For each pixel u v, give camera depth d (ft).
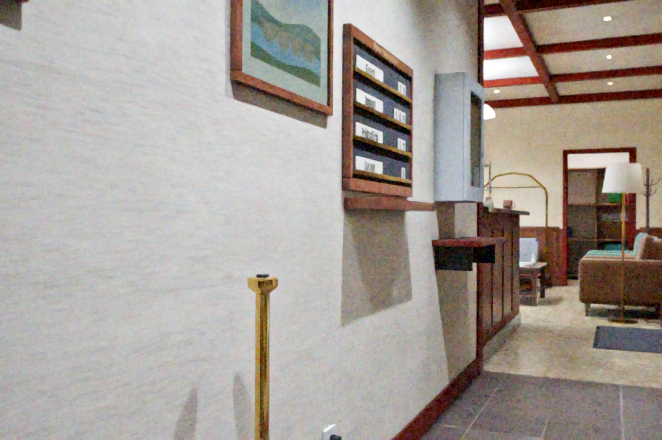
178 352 4.308
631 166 20.284
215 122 4.694
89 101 3.571
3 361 3.076
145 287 4.003
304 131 6.034
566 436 9.661
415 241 9.391
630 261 21.360
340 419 6.854
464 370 12.345
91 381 3.594
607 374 13.608
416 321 9.455
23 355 3.180
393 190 8.142
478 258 12.237
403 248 8.862
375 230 7.827
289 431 5.782
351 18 7.091
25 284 3.189
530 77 27.937
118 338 3.788
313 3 6.125
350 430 7.115
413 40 9.255
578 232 37.228
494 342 15.901
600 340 17.404
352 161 6.872
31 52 3.216
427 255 9.992
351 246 7.119
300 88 5.881
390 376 8.372
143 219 3.984
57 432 3.376
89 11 3.569
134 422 3.917
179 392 4.320
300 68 5.879
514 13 18.590
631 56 24.490
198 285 4.512
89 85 3.571
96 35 3.617
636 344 16.861
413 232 9.296
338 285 6.790
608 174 20.683
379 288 7.968
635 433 9.814
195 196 4.475
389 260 8.316
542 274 27.265
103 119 3.669
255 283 4.509
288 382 5.760
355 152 7.039
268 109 5.408
